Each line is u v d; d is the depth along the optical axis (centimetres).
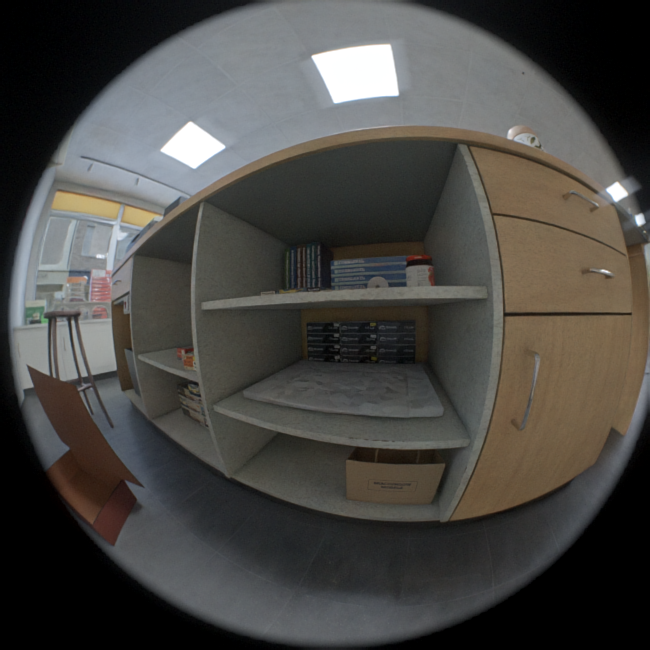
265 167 31.1
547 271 18.6
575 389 16.1
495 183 20.2
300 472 48.6
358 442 31.6
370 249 83.8
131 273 56.0
